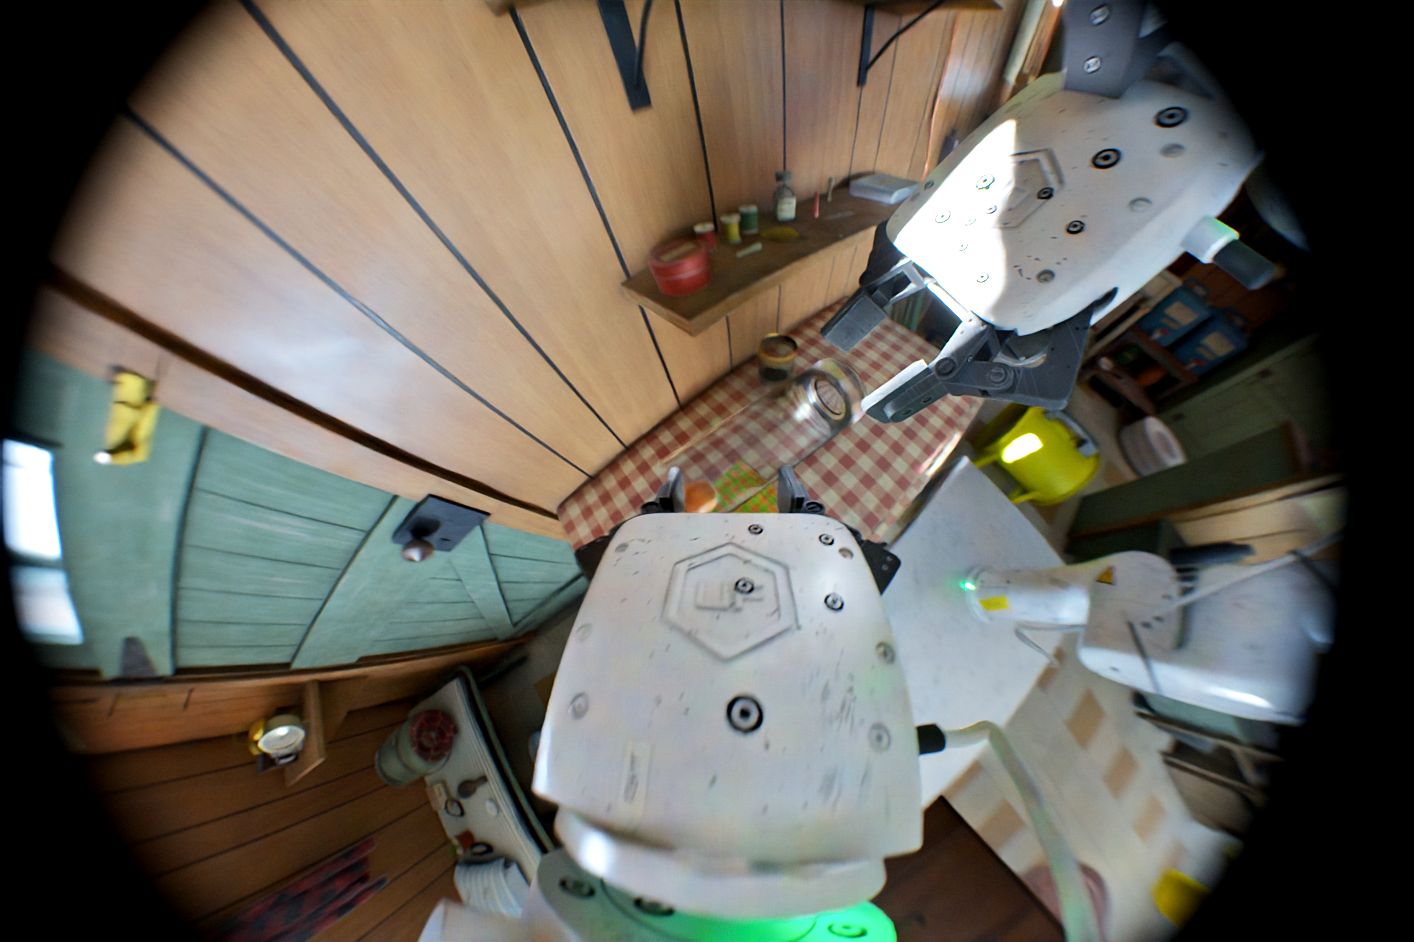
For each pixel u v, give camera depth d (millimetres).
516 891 303
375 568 302
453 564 437
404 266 131
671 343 394
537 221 172
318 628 264
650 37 79
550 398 337
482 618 716
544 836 459
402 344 172
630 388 417
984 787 404
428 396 223
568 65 81
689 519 101
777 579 70
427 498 285
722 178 218
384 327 151
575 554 120
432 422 245
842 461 406
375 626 377
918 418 392
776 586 68
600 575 82
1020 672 251
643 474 495
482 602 614
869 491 376
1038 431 564
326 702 315
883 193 235
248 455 109
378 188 81
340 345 131
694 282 216
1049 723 393
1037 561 309
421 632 541
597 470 526
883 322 492
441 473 293
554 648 1112
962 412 368
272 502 146
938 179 55
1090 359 712
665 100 128
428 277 150
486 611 666
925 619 361
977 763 460
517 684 1074
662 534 95
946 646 328
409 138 70
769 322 488
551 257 206
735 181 227
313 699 274
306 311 96
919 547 412
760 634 56
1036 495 627
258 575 155
